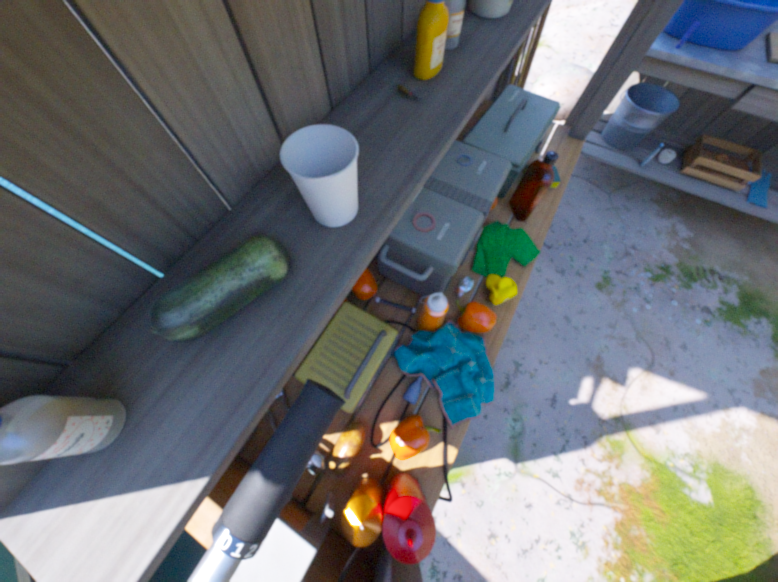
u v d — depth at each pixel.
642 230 1.820
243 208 0.368
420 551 0.392
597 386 1.417
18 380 0.254
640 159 1.704
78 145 0.218
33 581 0.898
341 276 0.325
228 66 0.288
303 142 0.306
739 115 1.618
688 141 1.756
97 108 0.218
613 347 1.500
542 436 1.324
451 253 0.552
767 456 1.286
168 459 0.249
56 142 0.208
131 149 0.249
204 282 0.266
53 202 0.221
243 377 0.278
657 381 1.426
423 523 0.403
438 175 0.640
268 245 0.285
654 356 1.479
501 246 0.802
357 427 0.593
